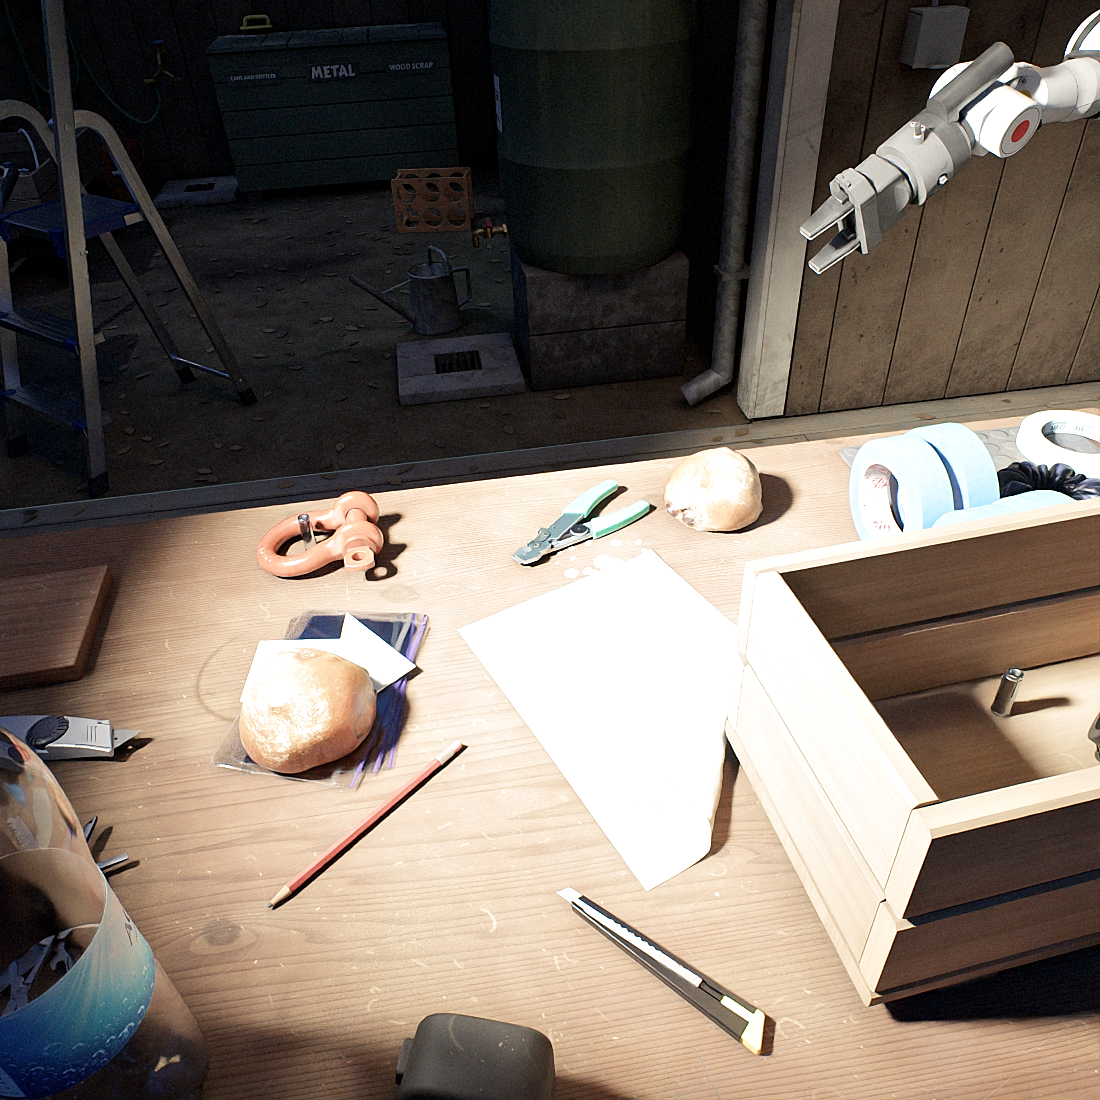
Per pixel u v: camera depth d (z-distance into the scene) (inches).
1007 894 17.89
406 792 25.14
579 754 26.19
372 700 26.62
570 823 24.34
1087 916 19.23
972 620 24.50
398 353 117.77
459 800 25.09
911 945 18.02
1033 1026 19.65
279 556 33.22
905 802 16.27
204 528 36.37
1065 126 87.78
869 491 33.21
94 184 162.72
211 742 27.17
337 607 32.04
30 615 31.19
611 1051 19.58
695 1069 19.22
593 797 24.94
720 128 100.44
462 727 27.26
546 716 27.43
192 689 29.01
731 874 22.92
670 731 26.56
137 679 29.49
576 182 94.13
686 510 34.65
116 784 26.02
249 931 22.17
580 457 97.88
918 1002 20.16
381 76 173.15
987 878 17.02
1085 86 43.23
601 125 90.46
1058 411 39.55
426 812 24.81
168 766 26.48
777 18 80.34
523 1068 16.91
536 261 102.85
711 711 26.59
